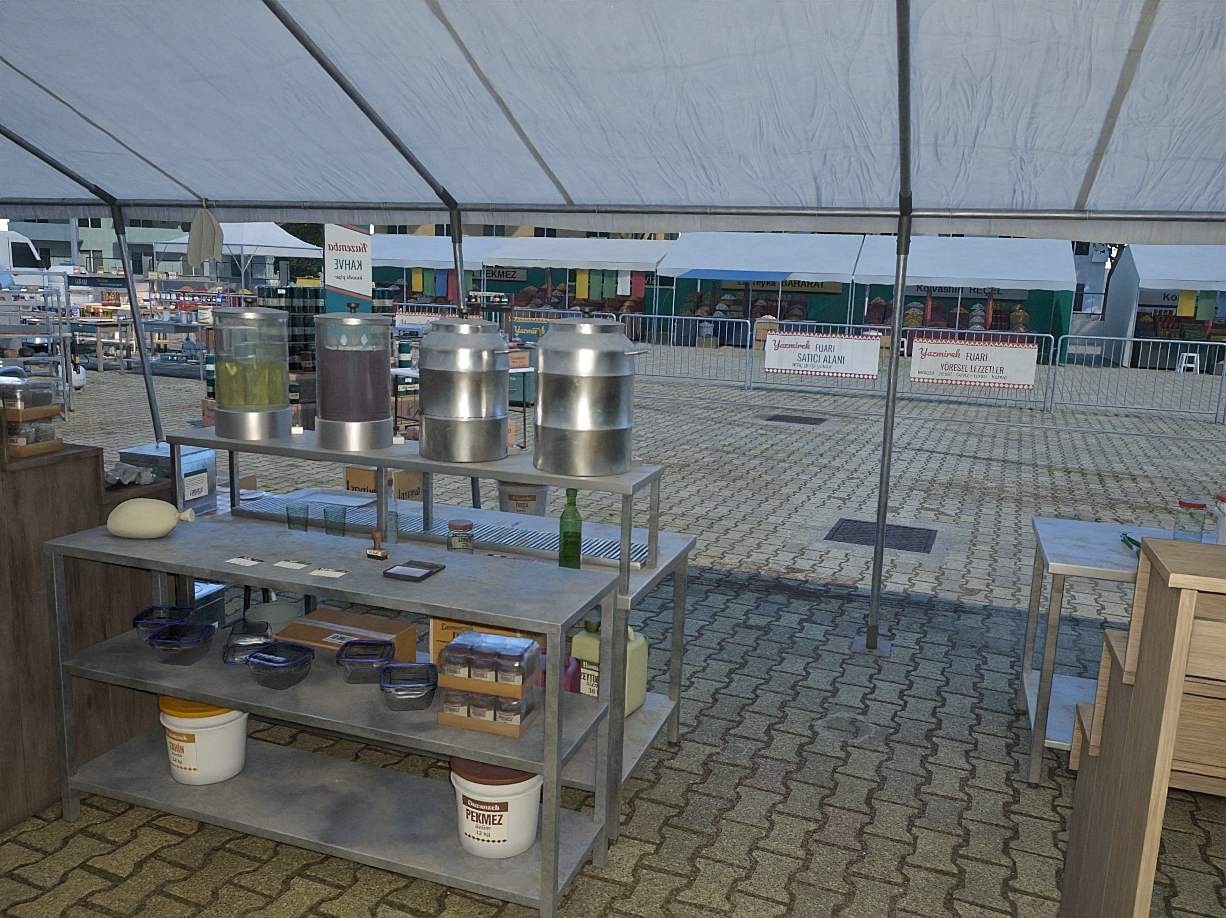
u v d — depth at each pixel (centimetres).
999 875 281.5
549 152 389.0
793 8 286.4
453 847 261.2
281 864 274.3
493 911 257.5
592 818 277.7
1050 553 326.6
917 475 885.0
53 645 281.7
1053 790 330.9
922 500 780.5
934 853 291.3
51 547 275.5
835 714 383.5
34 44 369.3
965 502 778.8
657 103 336.0
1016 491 828.6
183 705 286.2
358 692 270.2
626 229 429.5
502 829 254.6
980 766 345.8
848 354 1478.0
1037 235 376.6
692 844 291.4
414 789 289.7
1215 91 282.0
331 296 867.2
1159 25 260.6
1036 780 330.8
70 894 258.0
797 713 383.3
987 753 355.8
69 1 338.5
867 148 353.1
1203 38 261.9
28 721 289.1
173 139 429.8
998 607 521.3
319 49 344.3
